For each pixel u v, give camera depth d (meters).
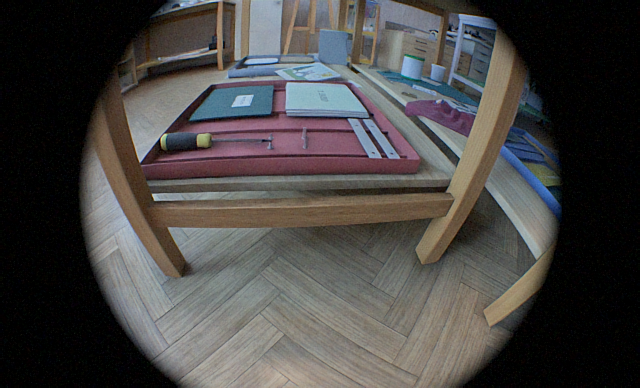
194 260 0.427
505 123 0.255
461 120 0.617
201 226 0.320
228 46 2.274
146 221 0.284
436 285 0.424
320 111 0.497
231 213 0.311
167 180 0.311
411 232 0.540
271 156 0.363
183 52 2.030
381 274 0.446
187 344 0.287
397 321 0.365
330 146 0.409
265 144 0.399
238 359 0.289
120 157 0.215
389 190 0.660
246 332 0.330
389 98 1.414
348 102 0.551
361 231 0.534
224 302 0.369
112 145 0.198
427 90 0.927
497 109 0.244
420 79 1.063
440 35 1.161
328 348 0.324
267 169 0.328
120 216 0.477
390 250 0.495
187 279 0.389
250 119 0.481
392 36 2.037
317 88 0.631
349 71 1.026
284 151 0.385
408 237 0.527
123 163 0.223
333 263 0.462
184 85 1.522
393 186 0.366
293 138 0.422
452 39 1.870
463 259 0.477
